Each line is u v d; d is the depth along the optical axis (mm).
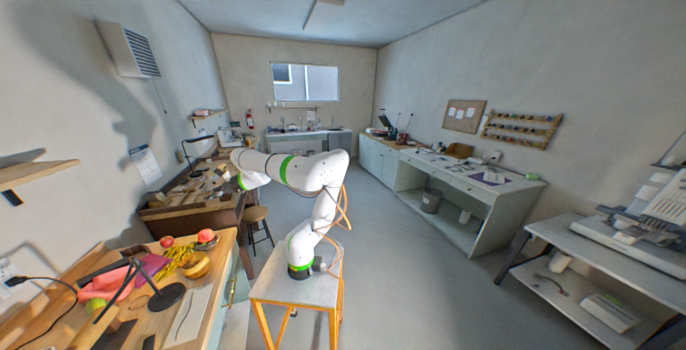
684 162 1145
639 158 1346
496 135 2185
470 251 2022
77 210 872
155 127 1507
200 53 2730
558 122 1700
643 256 1148
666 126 1238
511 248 2195
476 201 2542
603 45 1429
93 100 1021
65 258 802
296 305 817
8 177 583
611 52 1400
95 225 944
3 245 636
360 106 4808
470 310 1553
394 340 1357
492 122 2236
